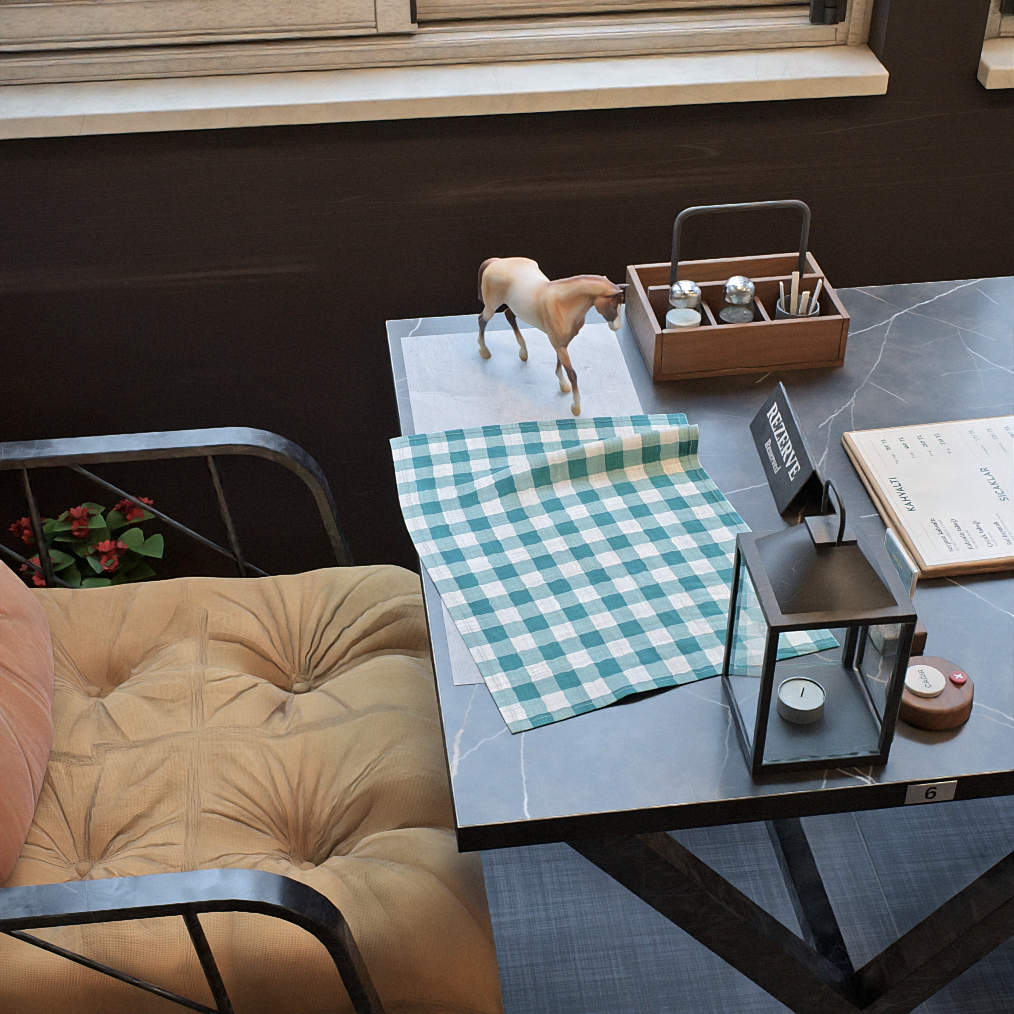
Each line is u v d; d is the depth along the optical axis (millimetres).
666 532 1520
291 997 1497
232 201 2101
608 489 1573
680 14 2128
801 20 2110
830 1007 1508
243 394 2281
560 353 1642
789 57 2100
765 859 2159
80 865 1593
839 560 1196
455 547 1504
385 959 1488
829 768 1283
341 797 1634
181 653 1800
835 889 2119
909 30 2063
